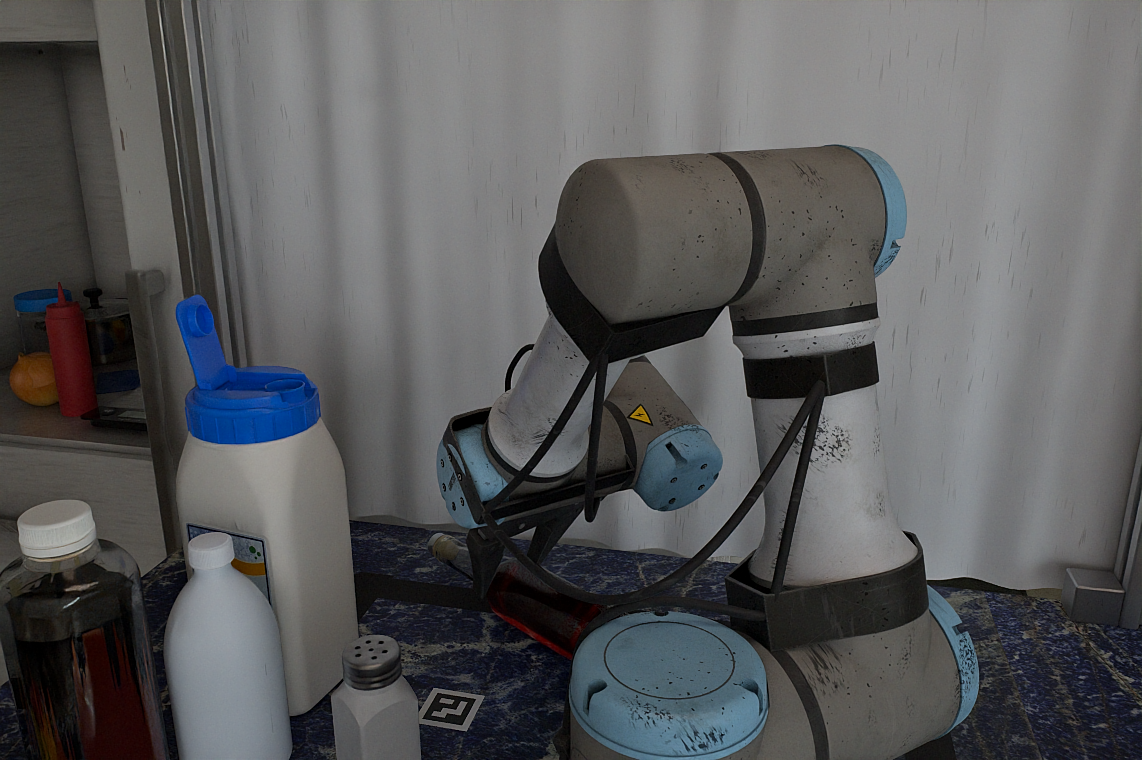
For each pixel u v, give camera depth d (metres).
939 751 0.686
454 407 0.984
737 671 0.421
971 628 0.837
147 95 1.008
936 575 0.915
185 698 0.619
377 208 0.942
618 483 0.609
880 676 0.459
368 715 0.630
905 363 0.861
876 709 0.453
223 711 0.620
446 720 0.719
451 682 0.764
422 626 0.841
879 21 0.781
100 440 1.358
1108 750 0.688
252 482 0.663
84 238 1.862
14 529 1.355
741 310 0.475
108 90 1.018
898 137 0.805
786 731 0.427
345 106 0.908
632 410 0.620
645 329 0.437
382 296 0.970
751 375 0.483
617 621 0.459
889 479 0.897
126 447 1.340
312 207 0.956
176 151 0.907
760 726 0.412
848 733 0.443
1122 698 0.744
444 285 0.943
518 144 0.881
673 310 0.435
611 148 0.863
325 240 0.962
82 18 1.133
